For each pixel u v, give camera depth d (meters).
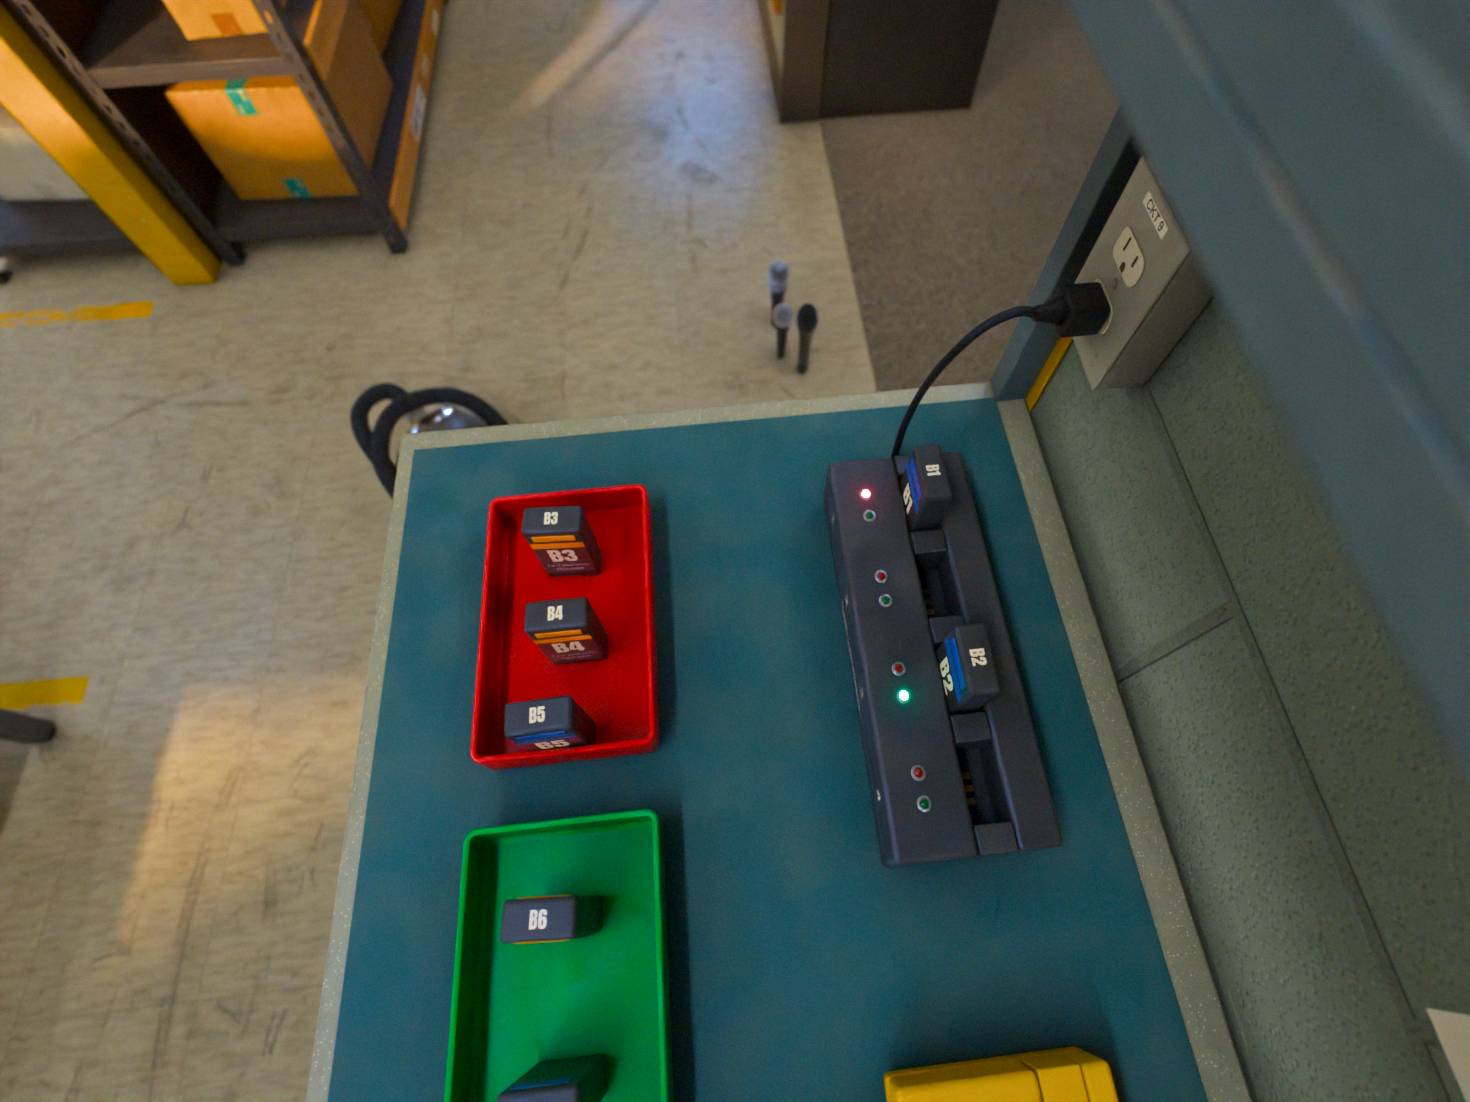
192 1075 1.126
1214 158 0.106
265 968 1.189
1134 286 0.414
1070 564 0.571
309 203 1.840
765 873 0.471
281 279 1.873
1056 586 0.562
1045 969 0.447
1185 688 0.457
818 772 0.499
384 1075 0.423
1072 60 2.288
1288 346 0.095
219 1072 1.127
